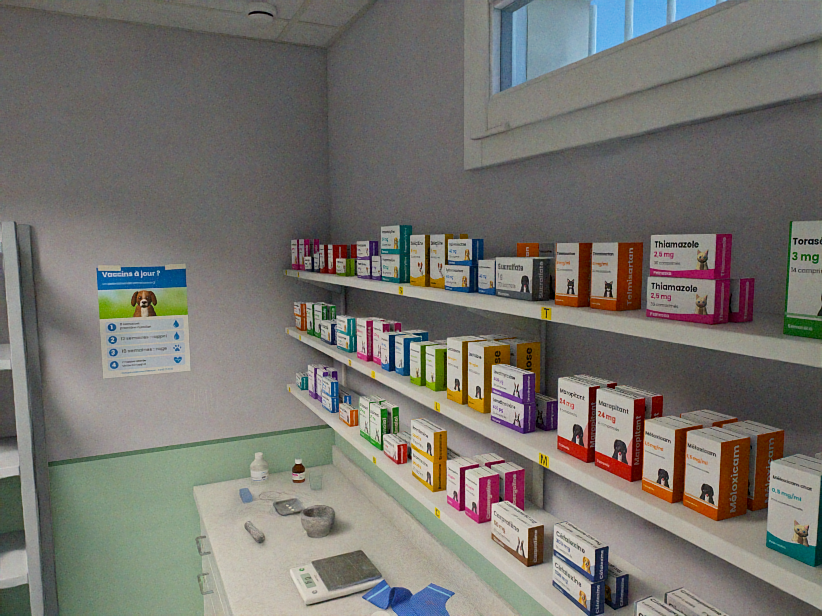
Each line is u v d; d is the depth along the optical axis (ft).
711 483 2.375
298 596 5.355
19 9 6.635
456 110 5.131
